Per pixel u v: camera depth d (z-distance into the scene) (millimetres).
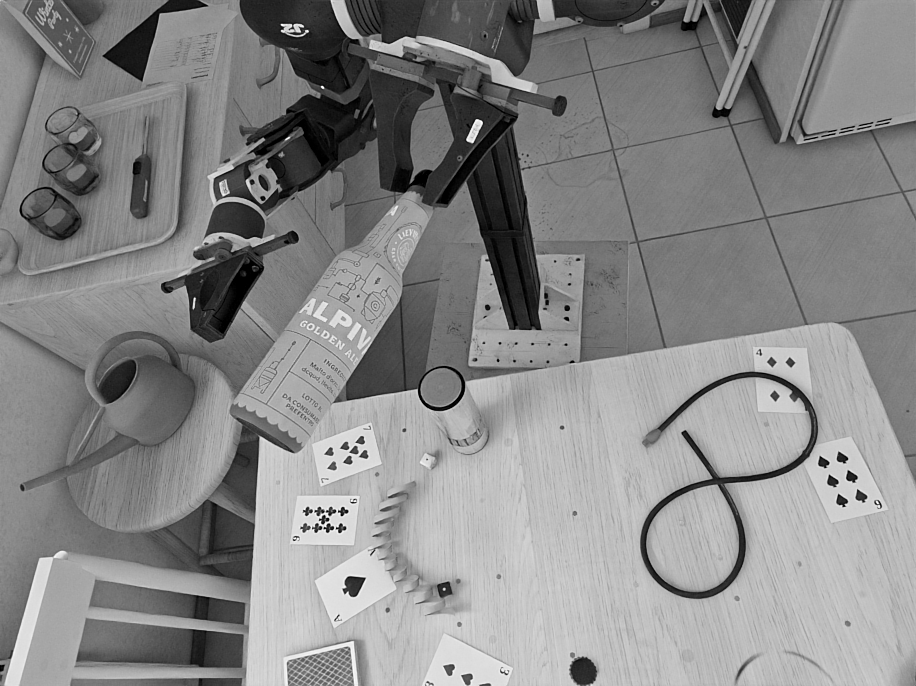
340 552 845
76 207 1138
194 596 1577
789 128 1816
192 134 1167
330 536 855
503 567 797
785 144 1860
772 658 702
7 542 1096
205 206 1083
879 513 742
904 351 1544
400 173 492
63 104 1281
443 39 440
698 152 1908
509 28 620
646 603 749
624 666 726
